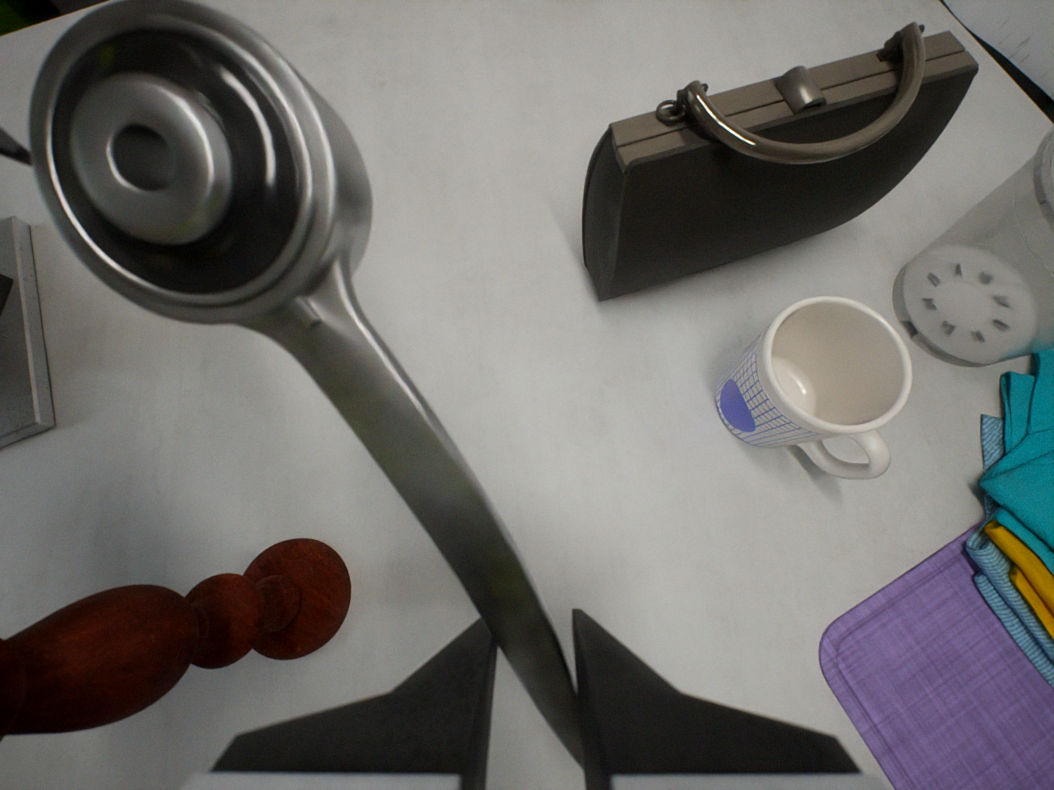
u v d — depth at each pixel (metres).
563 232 0.360
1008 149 0.374
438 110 0.395
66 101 0.066
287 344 0.084
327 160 0.072
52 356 0.340
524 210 0.366
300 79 0.069
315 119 0.070
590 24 0.419
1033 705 0.265
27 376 0.322
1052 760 0.258
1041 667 0.267
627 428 0.317
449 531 0.096
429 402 0.325
